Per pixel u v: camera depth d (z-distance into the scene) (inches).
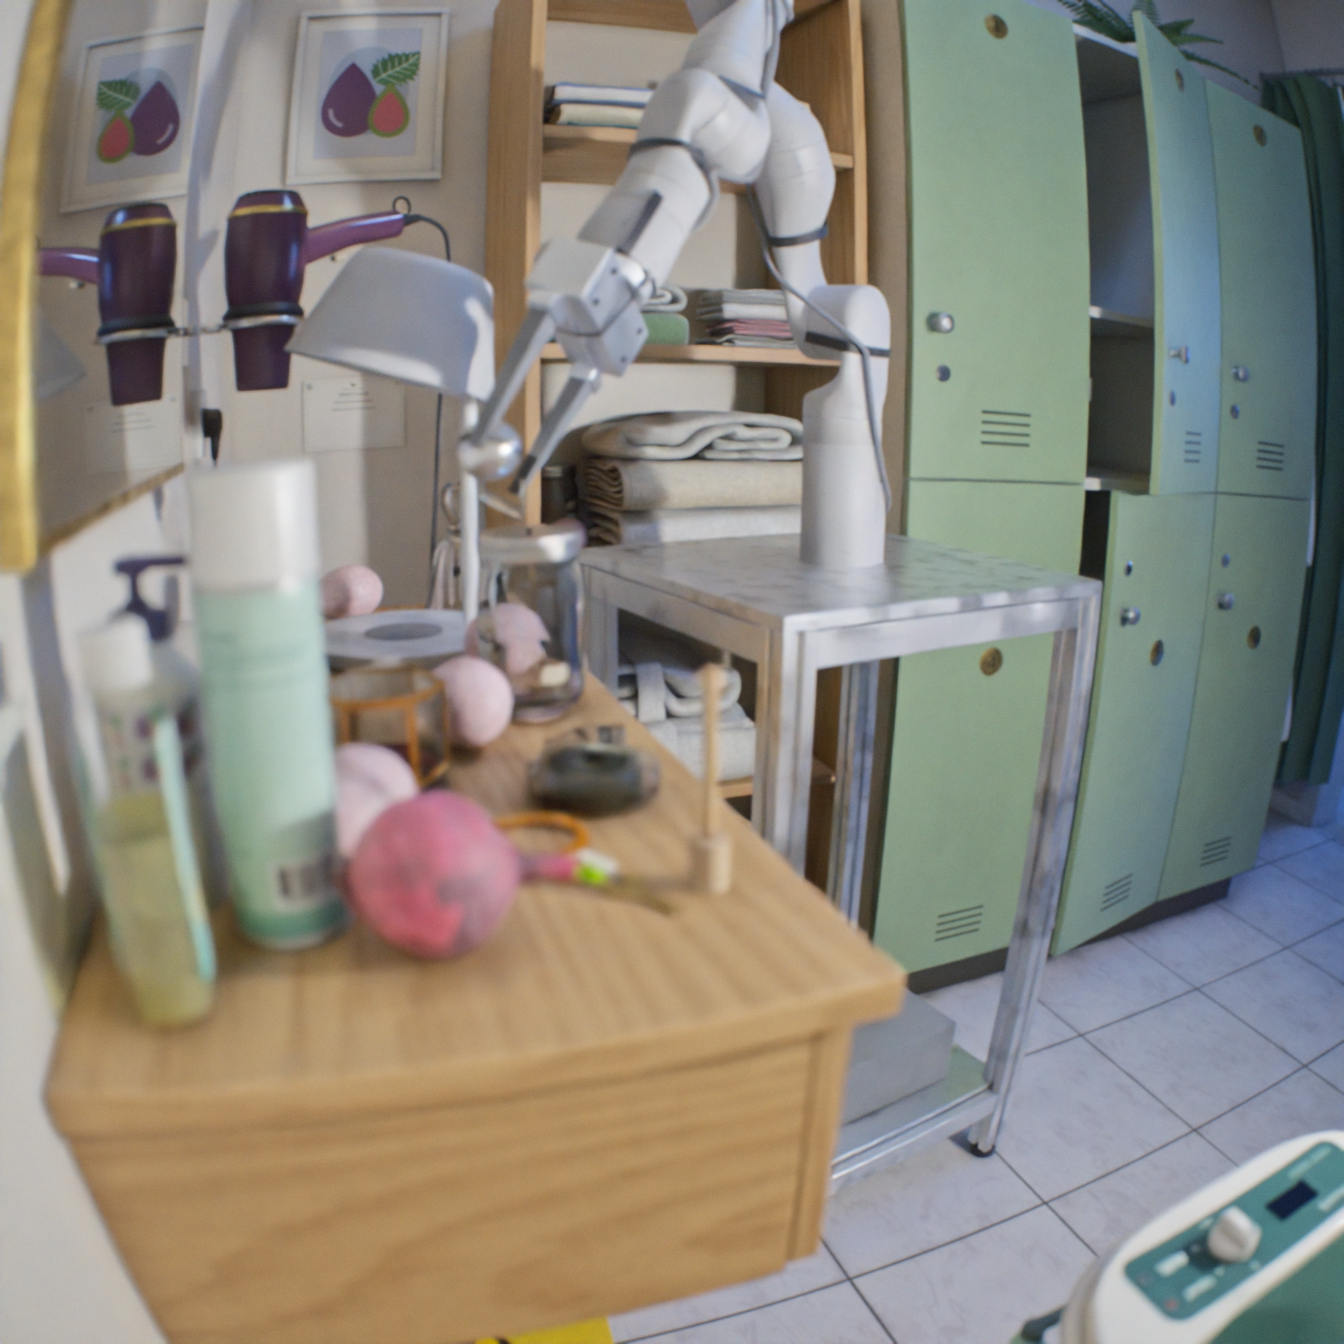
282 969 16.20
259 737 15.68
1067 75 52.77
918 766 63.12
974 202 53.41
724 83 29.65
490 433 26.17
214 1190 13.69
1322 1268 20.10
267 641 15.32
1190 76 54.00
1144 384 71.06
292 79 53.79
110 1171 13.00
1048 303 56.97
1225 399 64.18
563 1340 30.82
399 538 65.82
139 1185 13.23
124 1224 13.32
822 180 38.77
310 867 16.69
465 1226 15.43
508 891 16.51
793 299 43.15
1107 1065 62.15
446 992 15.87
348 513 64.19
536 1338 30.50
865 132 55.21
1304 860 89.81
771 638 36.92
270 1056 13.84
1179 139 52.86
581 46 58.03
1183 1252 17.59
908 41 49.02
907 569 45.67
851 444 43.99
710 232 65.06
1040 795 48.13
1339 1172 18.72
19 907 13.09
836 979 16.36
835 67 53.72
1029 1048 64.98
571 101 51.57
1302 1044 60.83
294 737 16.00
